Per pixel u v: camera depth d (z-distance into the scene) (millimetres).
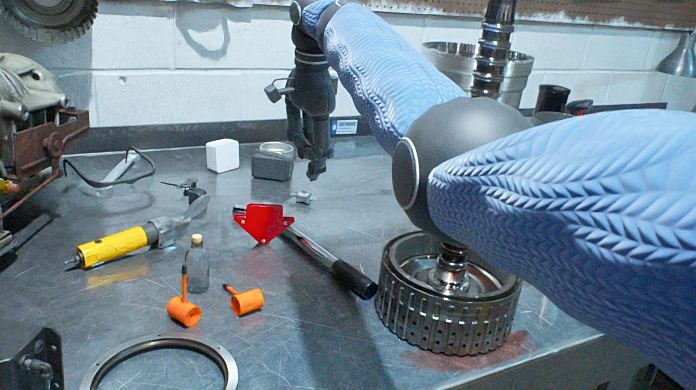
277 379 760
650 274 188
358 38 626
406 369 805
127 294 907
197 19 1471
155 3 1408
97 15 1357
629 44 2327
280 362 793
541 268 260
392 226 1242
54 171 1052
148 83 1476
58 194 1224
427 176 392
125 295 904
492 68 767
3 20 1268
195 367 766
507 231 278
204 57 1518
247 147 1641
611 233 208
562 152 255
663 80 2536
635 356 1028
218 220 1185
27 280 914
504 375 838
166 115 1531
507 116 395
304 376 771
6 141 987
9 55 1175
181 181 1359
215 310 891
